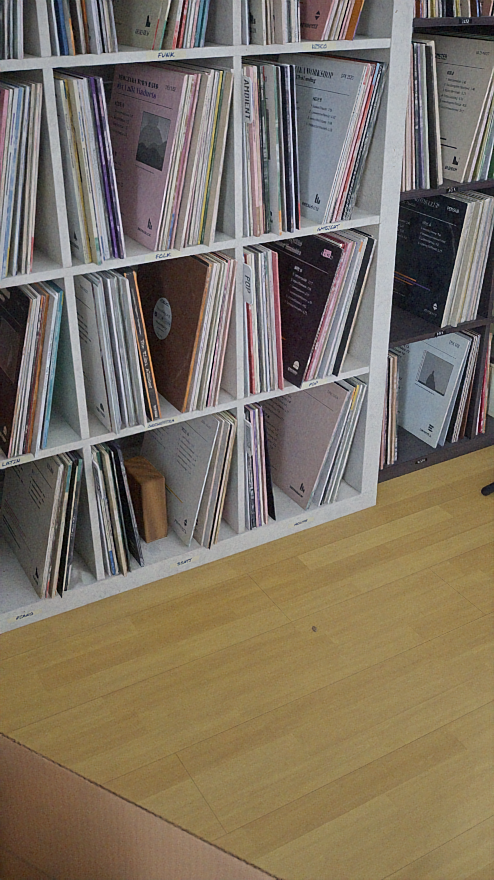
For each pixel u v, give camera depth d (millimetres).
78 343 1630
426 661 1745
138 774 1504
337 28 1620
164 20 1437
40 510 1821
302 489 2142
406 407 2501
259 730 1591
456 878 1327
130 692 1674
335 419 2059
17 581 1893
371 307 1963
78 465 1743
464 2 1826
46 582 1829
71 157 1473
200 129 1546
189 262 1765
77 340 1626
